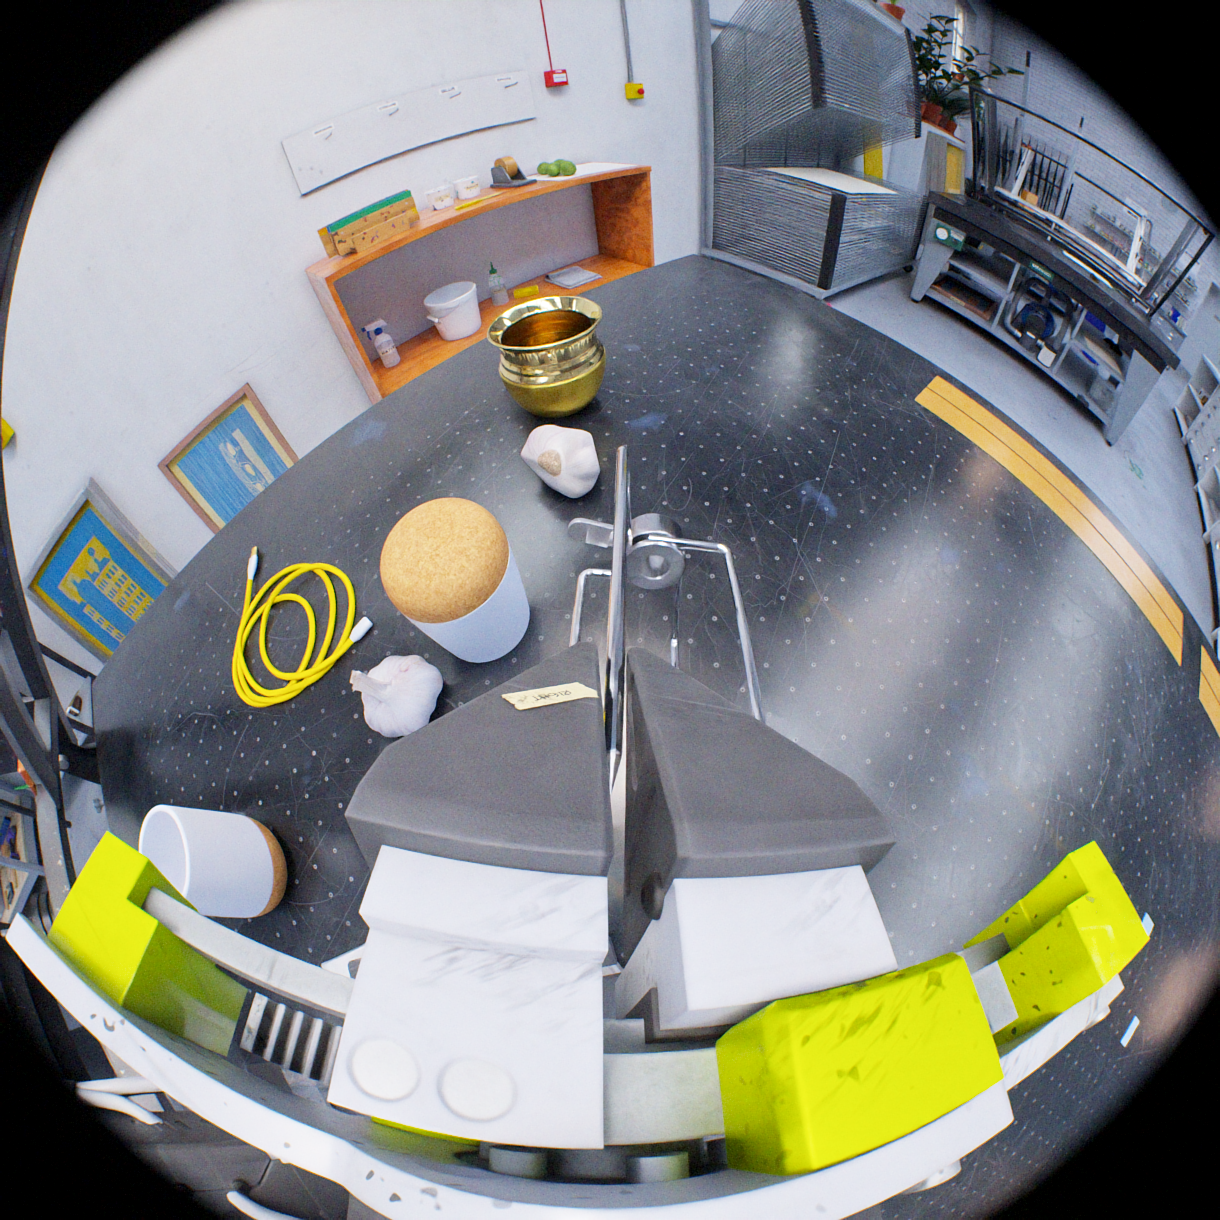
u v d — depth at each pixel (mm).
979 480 369
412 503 408
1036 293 2721
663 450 408
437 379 507
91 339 629
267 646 352
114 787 288
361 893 252
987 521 345
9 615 178
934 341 1966
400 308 1531
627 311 544
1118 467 1468
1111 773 215
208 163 540
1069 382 1647
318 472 454
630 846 65
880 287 2310
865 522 354
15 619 187
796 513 363
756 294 558
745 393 441
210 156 524
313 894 251
